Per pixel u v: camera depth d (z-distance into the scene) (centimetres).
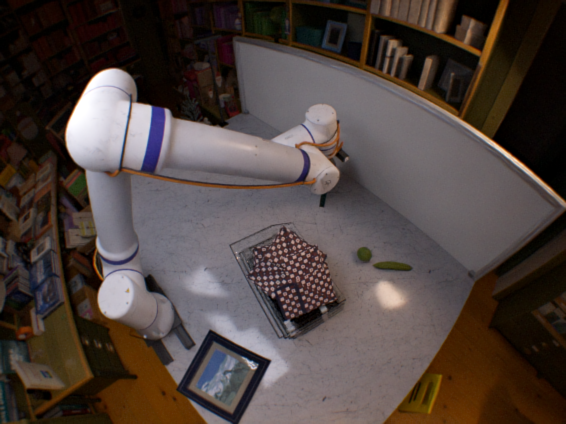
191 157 41.9
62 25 210.7
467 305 160.7
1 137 149.0
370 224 115.0
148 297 71.9
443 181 87.0
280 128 156.7
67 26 218.2
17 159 148.7
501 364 124.2
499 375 119.1
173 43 326.2
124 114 30.7
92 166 30.5
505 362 124.2
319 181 66.3
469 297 164.7
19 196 151.7
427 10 76.0
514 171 56.2
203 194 127.5
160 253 106.5
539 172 267.4
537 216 56.3
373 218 117.0
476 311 156.3
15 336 82.7
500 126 298.0
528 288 121.6
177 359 78.5
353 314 90.0
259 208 121.4
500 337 138.3
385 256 104.7
